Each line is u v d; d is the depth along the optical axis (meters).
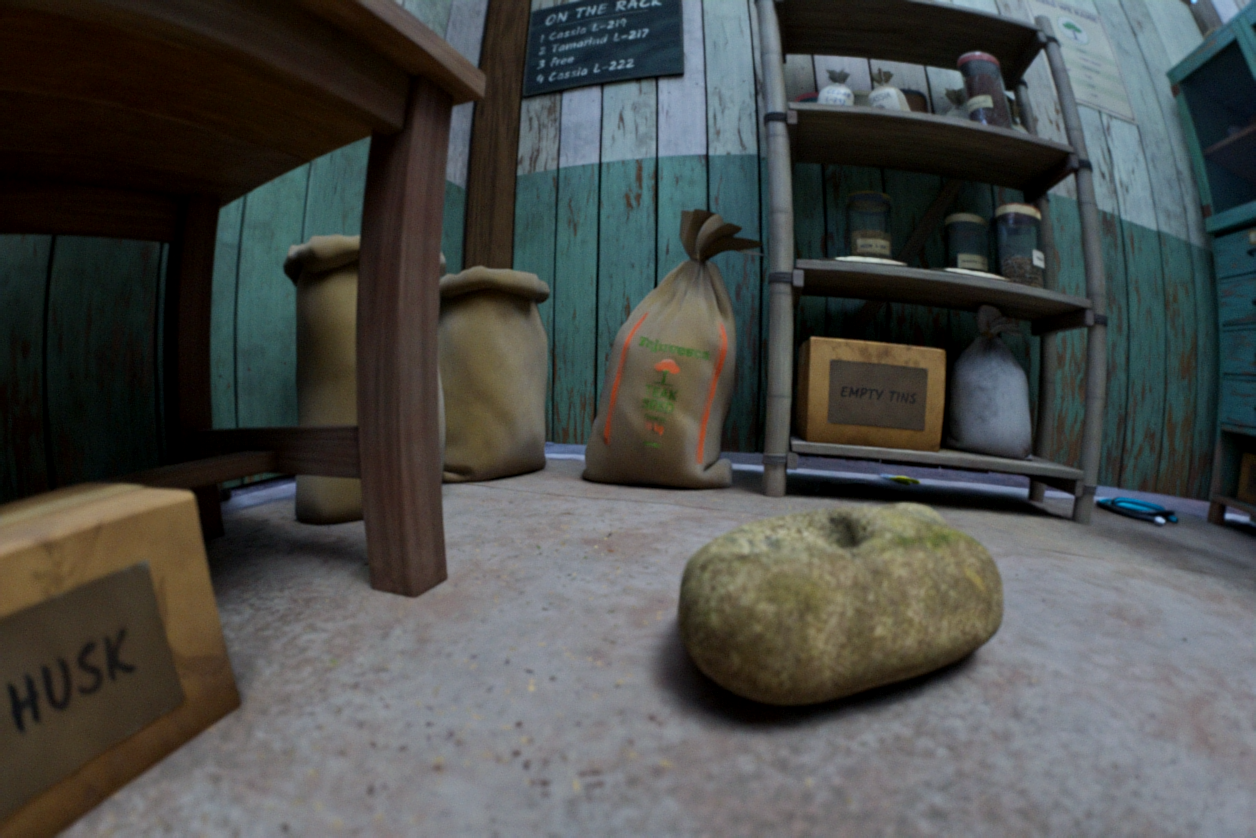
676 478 1.102
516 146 1.368
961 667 0.373
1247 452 0.797
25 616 0.137
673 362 1.038
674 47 1.149
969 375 0.976
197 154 0.418
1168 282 0.875
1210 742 0.191
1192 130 0.592
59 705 0.151
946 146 0.866
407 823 0.224
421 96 0.398
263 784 0.228
